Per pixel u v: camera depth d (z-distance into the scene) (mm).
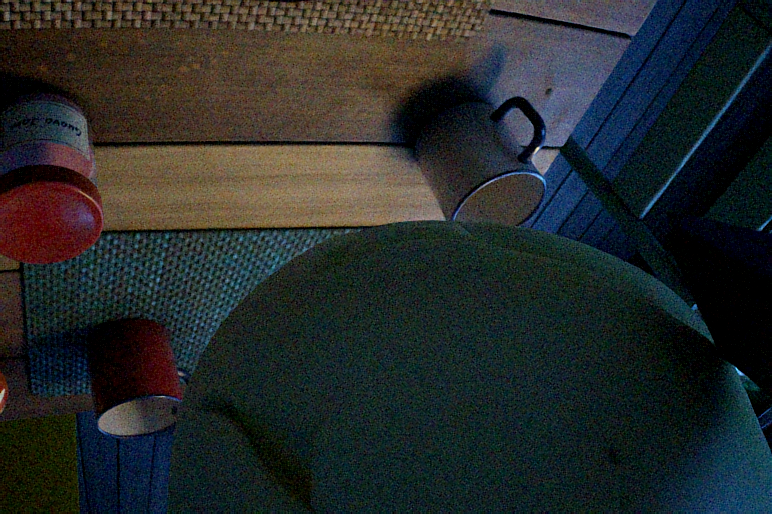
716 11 1697
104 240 502
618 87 1814
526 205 555
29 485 1337
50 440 1416
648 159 898
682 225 81
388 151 551
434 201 631
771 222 2262
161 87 418
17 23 338
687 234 80
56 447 1414
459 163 507
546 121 596
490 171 493
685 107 830
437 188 526
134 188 478
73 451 1427
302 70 452
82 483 2599
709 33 1762
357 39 448
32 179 329
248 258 589
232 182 513
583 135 1938
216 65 422
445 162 517
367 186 577
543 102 573
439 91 517
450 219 513
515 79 537
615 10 512
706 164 2373
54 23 348
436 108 531
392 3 429
